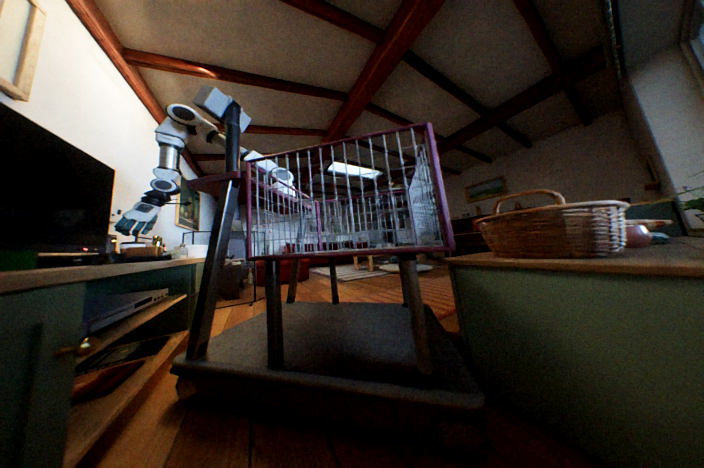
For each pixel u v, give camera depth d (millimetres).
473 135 2440
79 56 751
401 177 4165
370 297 1319
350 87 1737
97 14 815
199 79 1257
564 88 1748
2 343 196
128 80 1022
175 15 915
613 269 275
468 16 1252
